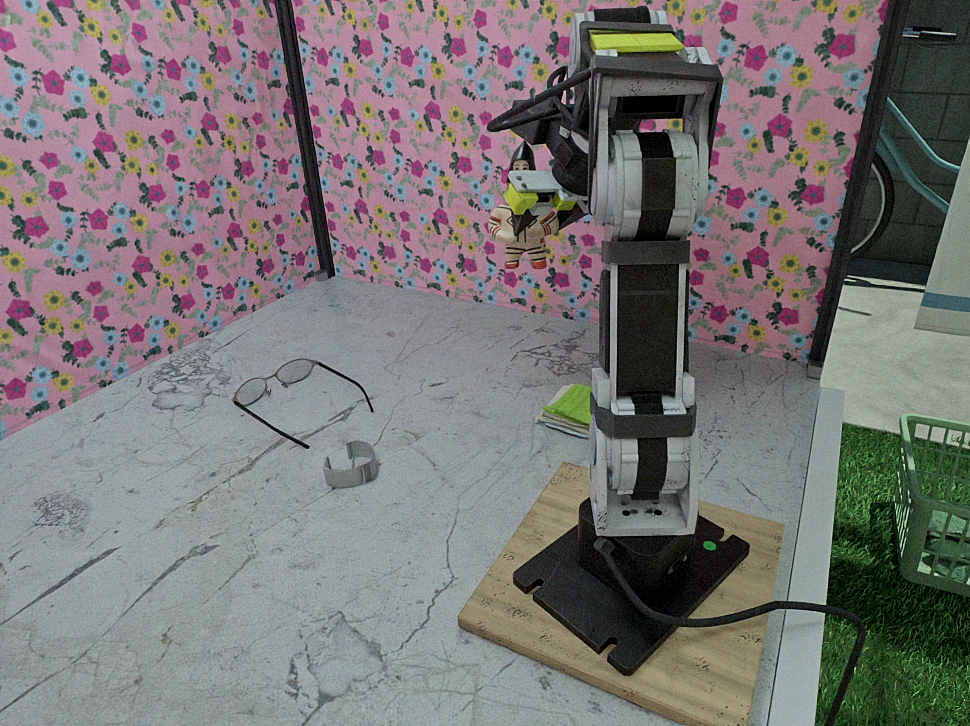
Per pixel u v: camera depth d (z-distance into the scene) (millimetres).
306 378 904
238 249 1059
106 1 799
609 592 530
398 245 1150
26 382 804
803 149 784
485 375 897
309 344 998
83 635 534
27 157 755
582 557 548
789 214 824
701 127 446
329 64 1050
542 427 782
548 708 467
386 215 1133
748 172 825
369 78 1026
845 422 2013
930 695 1212
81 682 495
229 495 687
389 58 994
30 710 476
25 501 687
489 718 462
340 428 792
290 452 752
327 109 1091
